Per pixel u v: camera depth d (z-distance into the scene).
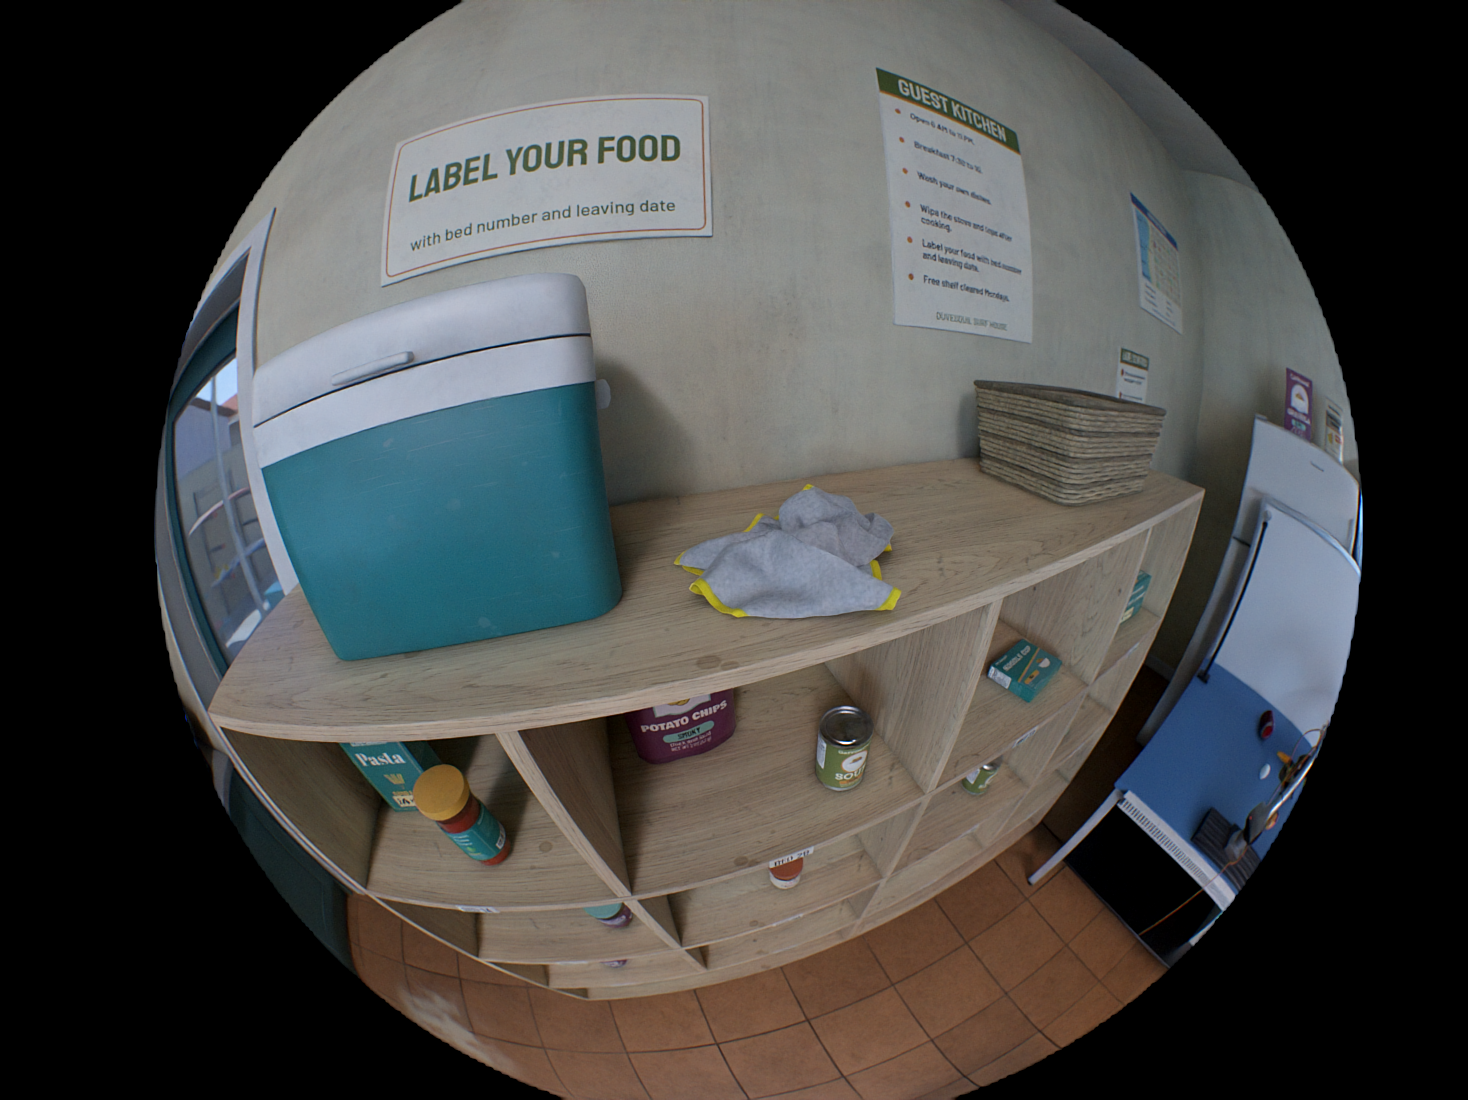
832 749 0.497
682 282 0.538
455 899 0.308
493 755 0.561
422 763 0.415
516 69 0.292
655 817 0.491
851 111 0.488
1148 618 0.776
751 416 0.650
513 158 0.371
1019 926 0.840
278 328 0.300
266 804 0.437
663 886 0.393
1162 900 0.513
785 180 0.518
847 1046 0.546
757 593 0.364
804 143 0.498
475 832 0.352
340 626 0.243
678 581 0.398
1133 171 0.721
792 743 0.616
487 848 0.364
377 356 0.198
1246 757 0.530
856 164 0.535
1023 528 0.477
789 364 0.638
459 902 0.306
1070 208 0.698
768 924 0.570
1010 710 0.622
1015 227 0.665
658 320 0.548
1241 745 0.584
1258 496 0.807
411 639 0.277
